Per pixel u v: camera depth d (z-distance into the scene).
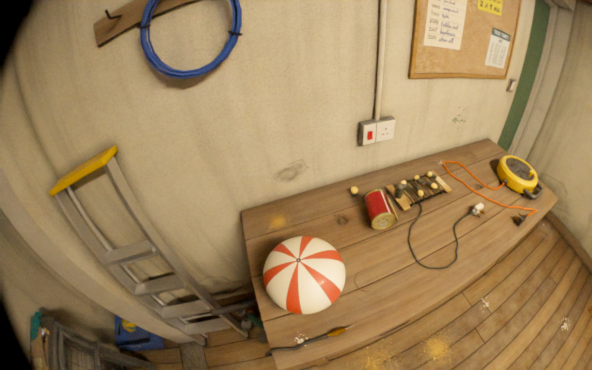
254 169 0.767
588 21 0.712
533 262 1.472
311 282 0.489
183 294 1.051
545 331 1.005
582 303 1.049
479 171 1.031
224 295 1.221
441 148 1.139
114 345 0.765
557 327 0.991
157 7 0.293
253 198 0.846
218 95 0.550
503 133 1.808
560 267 1.375
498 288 1.361
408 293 0.616
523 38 0.834
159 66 0.364
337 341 0.515
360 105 0.779
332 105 0.735
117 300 0.543
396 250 0.729
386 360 1.091
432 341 1.149
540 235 1.667
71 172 0.347
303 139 0.776
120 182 0.459
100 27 0.218
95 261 0.471
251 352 1.087
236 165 0.724
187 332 0.905
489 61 0.851
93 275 0.431
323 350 0.495
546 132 1.621
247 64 0.533
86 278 0.401
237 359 1.035
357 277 0.661
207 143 0.625
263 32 0.492
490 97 1.040
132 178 0.545
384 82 0.752
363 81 0.719
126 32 0.290
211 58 0.474
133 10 0.256
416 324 1.248
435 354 1.079
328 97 0.710
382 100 0.801
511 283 1.372
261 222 0.812
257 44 0.508
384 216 0.751
